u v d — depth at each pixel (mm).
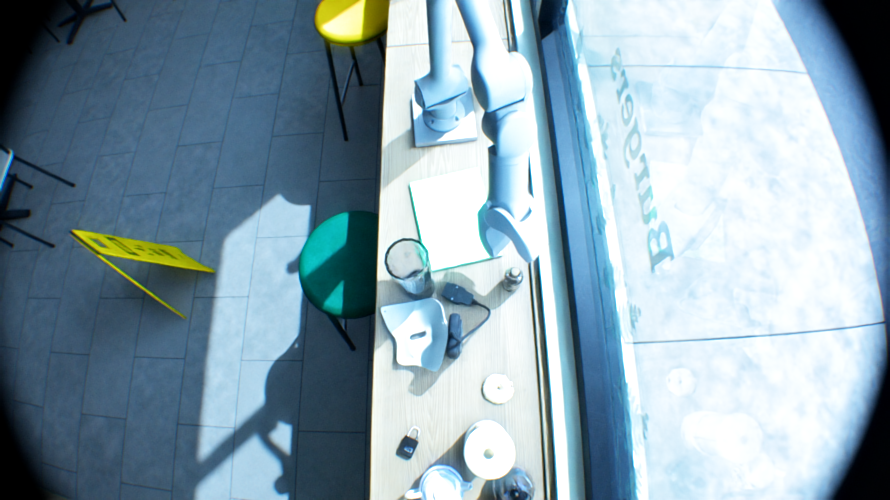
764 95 2012
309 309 1847
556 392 769
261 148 2149
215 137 2203
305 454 1653
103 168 2222
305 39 2377
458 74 873
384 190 968
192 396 1764
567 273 822
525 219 692
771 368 1594
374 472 778
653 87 2073
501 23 1104
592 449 687
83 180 2212
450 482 702
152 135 2258
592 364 732
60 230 2118
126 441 1718
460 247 897
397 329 855
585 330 752
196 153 2181
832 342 1594
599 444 689
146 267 1988
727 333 1659
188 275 1952
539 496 740
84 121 2367
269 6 2511
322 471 1626
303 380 1750
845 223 1754
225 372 1787
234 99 2278
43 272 2042
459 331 730
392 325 857
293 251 1944
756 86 2033
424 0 1157
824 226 1760
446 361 833
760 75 2054
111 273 1996
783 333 1658
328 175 2060
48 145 2345
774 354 1610
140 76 2433
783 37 2134
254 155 2139
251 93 2280
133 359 1840
